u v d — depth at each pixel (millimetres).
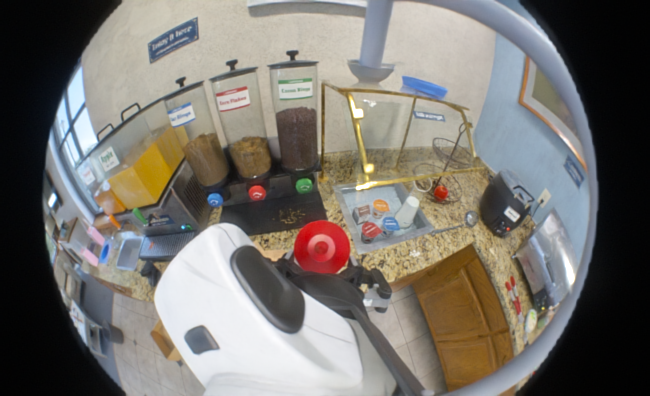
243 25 355
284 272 170
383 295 130
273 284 50
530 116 373
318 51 499
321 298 83
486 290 465
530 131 412
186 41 309
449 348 602
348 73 584
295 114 430
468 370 342
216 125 614
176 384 389
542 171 377
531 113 356
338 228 233
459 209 703
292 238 620
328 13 382
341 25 426
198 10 230
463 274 643
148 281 404
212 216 685
